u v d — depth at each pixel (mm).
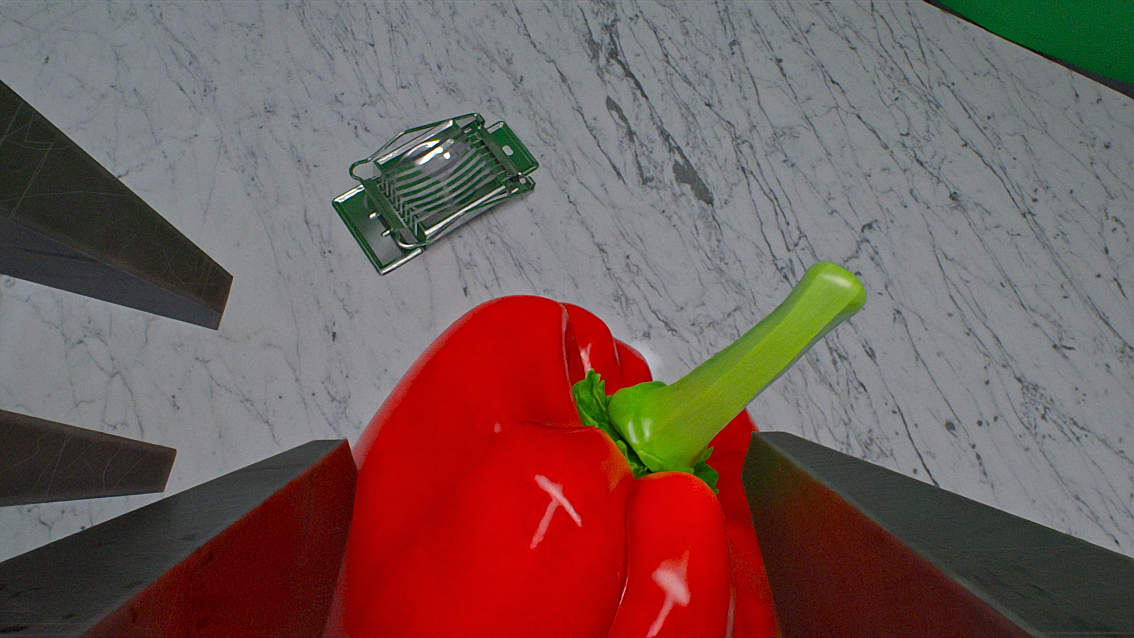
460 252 472
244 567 71
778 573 95
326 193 487
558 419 107
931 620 56
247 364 441
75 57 527
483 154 500
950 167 503
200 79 522
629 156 502
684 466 117
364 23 544
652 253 474
